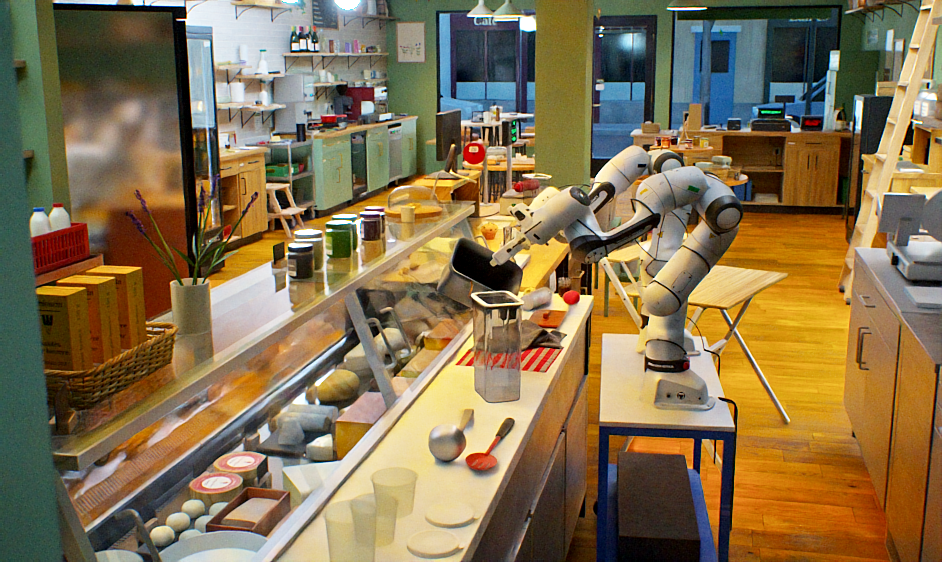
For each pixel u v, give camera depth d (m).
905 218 4.119
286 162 11.075
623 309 7.116
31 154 4.314
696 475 3.776
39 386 0.557
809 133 11.020
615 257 4.445
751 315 6.937
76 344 1.558
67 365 1.555
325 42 12.525
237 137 10.311
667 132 11.421
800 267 8.483
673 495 3.372
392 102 15.005
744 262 8.696
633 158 3.367
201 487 2.467
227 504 2.260
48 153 4.316
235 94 9.961
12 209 0.529
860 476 4.293
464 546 1.808
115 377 1.593
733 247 9.370
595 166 14.516
